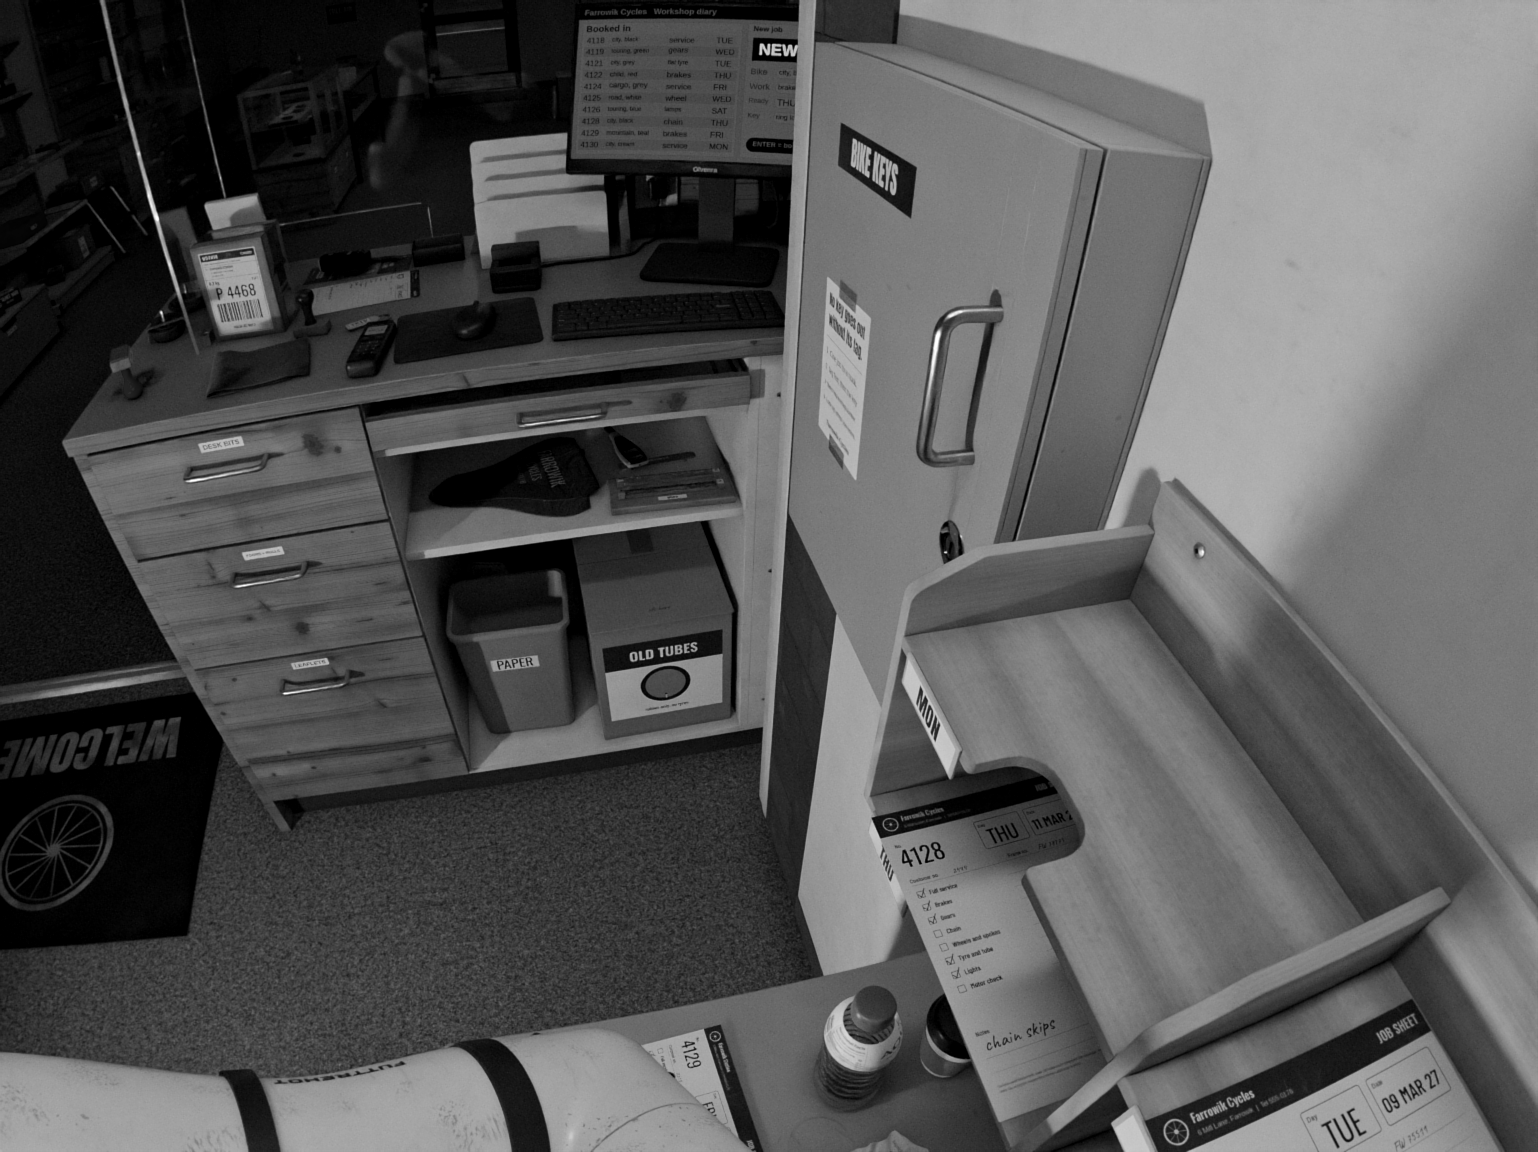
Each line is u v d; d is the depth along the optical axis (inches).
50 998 56.07
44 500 108.98
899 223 21.97
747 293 53.69
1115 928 13.28
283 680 58.42
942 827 21.66
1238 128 13.54
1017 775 22.96
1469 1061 10.57
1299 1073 11.09
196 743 76.87
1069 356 16.95
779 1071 29.89
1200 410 16.50
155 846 67.83
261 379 46.29
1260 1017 11.71
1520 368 9.34
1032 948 19.06
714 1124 16.29
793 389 46.12
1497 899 10.25
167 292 171.76
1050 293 15.85
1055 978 18.46
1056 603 18.99
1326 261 12.44
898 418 24.52
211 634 54.31
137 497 46.18
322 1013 58.41
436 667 62.38
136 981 58.40
